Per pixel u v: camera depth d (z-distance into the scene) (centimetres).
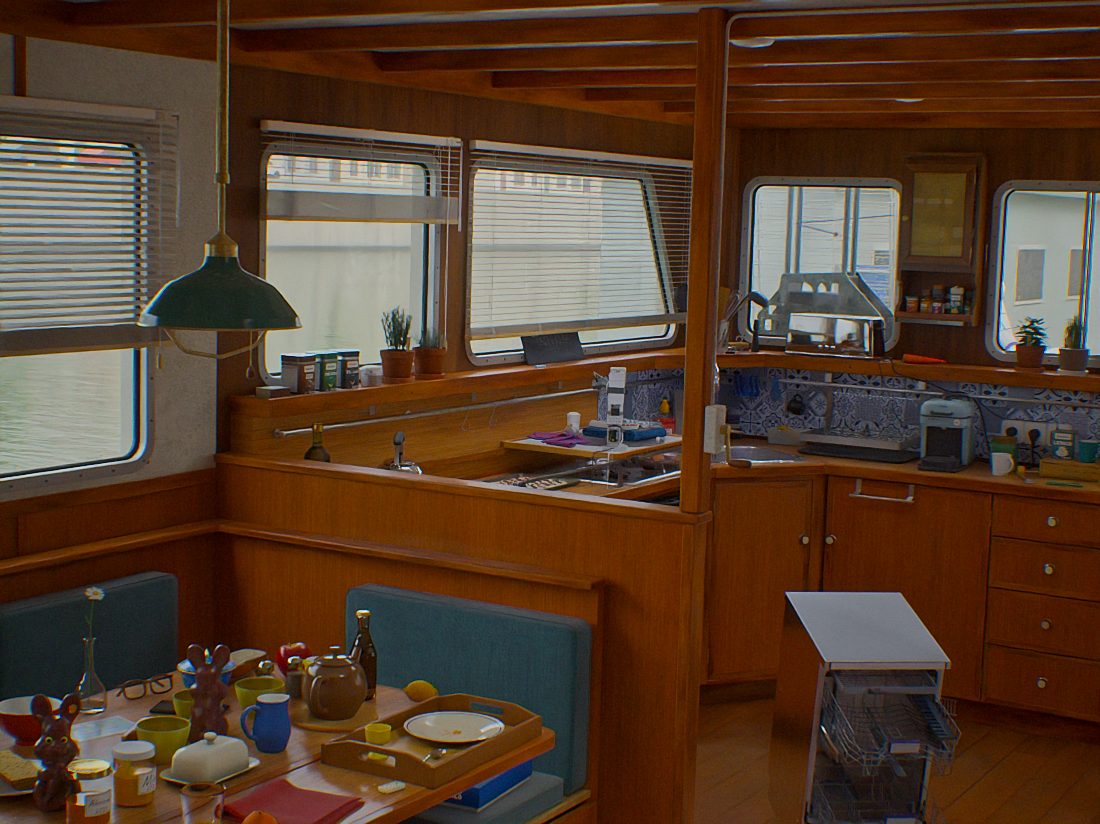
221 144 317.1
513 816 387.6
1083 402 631.9
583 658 409.3
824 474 639.4
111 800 289.8
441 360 545.2
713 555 624.7
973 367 659.1
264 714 328.7
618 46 479.9
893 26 374.8
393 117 532.8
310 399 486.0
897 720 496.4
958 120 662.8
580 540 417.2
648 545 407.6
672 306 706.1
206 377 470.3
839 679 504.4
